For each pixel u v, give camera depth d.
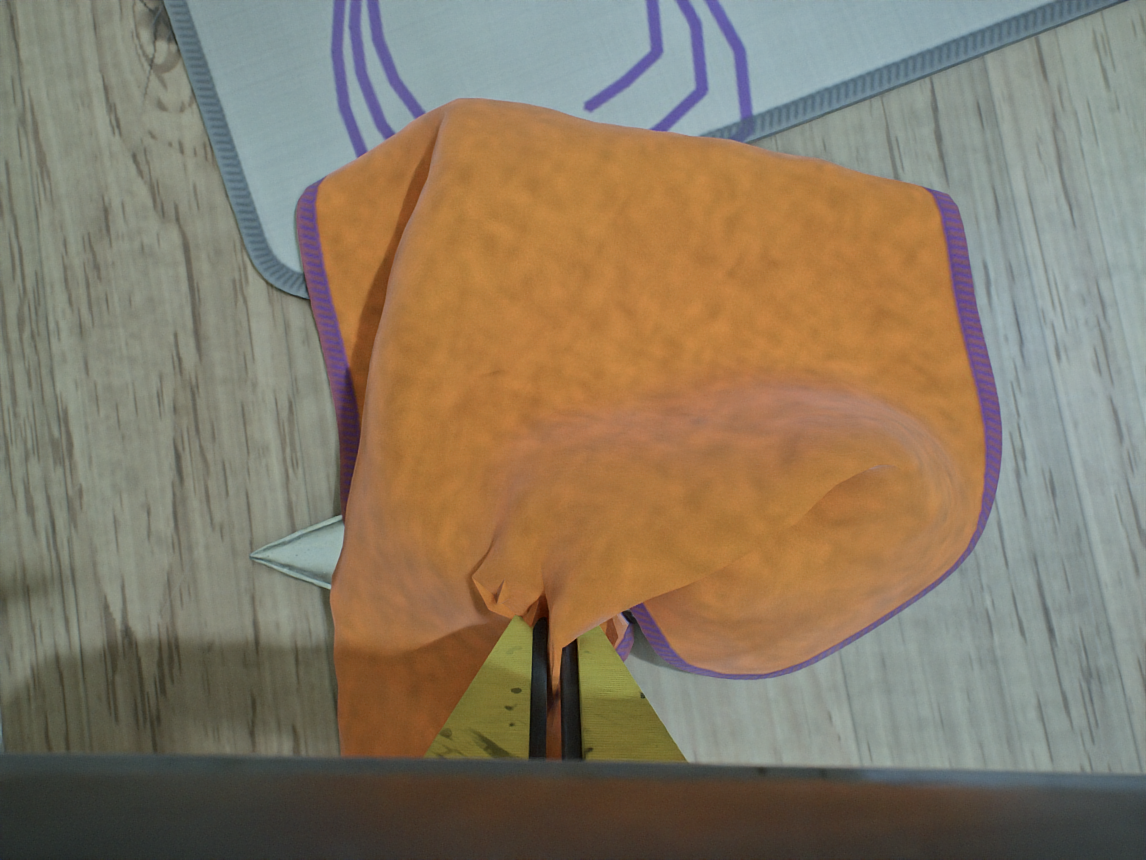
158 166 0.143
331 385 0.136
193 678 0.135
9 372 0.141
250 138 0.140
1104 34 0.134
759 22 0.136
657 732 0.083
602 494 0.101
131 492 0.138
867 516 0.105
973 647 0.127
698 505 0.099
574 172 0.117
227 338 0.139
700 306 0.128
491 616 0.107
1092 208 0.132
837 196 0.126
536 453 0.110
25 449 0.140
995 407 0.129
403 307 0.111
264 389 0.138
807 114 0.134
